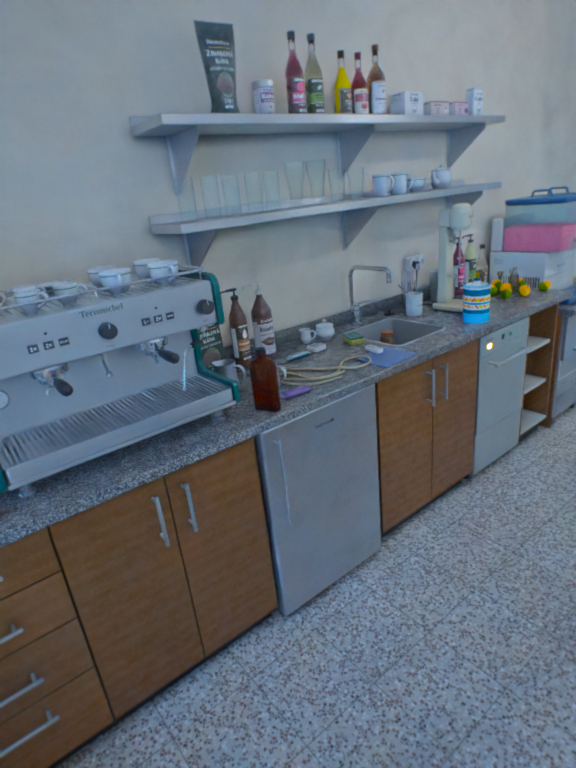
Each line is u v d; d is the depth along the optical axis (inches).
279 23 76.54
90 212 65.91
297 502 69.43
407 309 99.59
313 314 94.98
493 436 103.75
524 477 103.80
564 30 125.77
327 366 76.62
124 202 68.34
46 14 57.91
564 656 65.20
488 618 71.94
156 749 59.34
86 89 62.27
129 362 60.54
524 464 108.36
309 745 57.98
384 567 83.61
